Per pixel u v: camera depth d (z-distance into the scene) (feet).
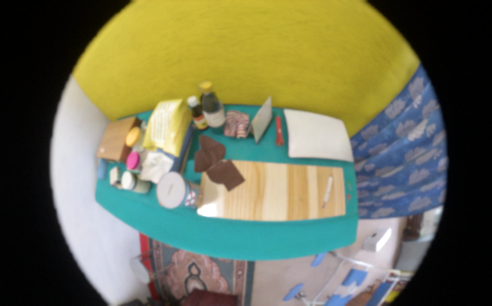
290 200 1.439
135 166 1.264
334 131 1.512
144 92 1.458
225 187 1.462
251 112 1.847
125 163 1.489
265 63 1.207
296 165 1.586
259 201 1.430
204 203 1.399
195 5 0.385
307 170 1.568
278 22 0.654
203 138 1.602
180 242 1.209
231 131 1.548
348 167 1.604
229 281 3.265
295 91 1.583
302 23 0.599
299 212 1.391
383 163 1.367
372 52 0.496
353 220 1.330
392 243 3.096
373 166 1.615
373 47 0.416
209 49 1.004
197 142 1.658
